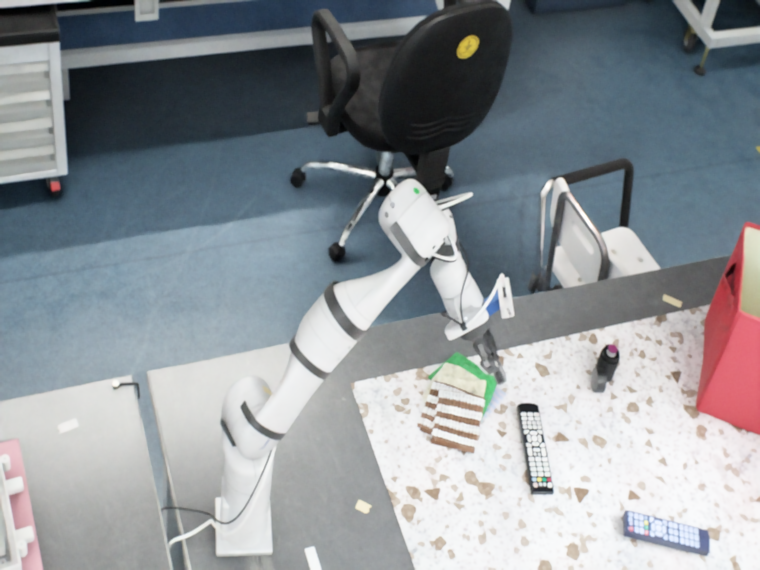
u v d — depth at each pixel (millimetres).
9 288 3546
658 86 4850
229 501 2021
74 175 3919
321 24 3528
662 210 4316
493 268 3959
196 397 2309
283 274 3777
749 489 2386
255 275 3753
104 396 2274
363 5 4530
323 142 4250
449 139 3553
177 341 3518
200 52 4261
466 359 2475
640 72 4897
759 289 2586
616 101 4728
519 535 2218
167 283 3667
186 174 4015
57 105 3582
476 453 2331
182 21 4264
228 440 1965
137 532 2089
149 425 3299
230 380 2352
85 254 3691
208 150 4116
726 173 4531
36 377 3344
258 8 4383
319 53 3612
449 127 3507
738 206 4407
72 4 4462
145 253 3737
